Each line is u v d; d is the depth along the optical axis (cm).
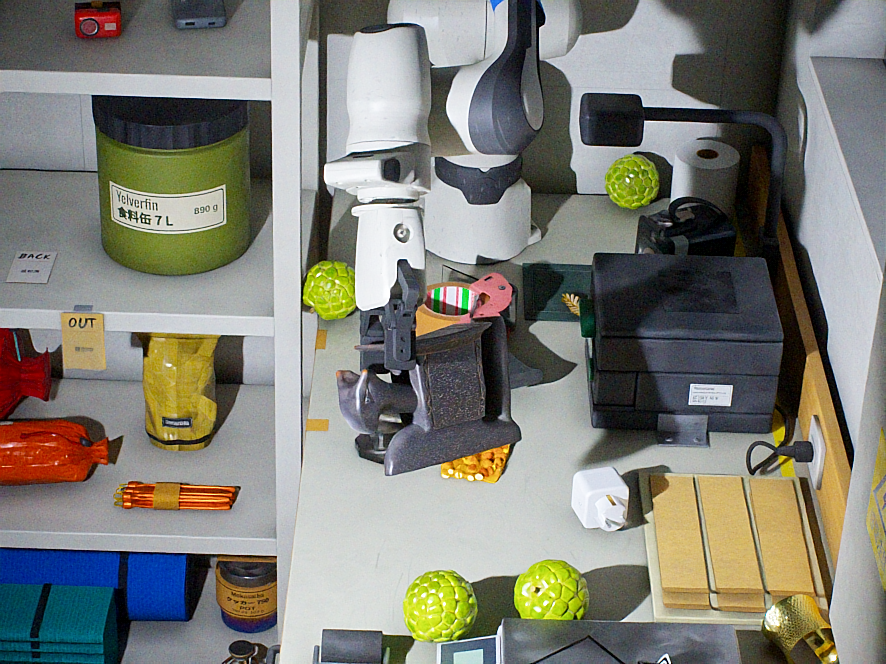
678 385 256.3
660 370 255.2
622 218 306.8
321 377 268.2
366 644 218.9
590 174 312.9
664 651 217.4
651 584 233.0
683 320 254.5
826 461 243.7
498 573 235.1
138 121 275.8
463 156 287.6
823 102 269.3
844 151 256.9
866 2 277.1
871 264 236.8
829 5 277.4
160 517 300.6
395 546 238.7
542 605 221.9
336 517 243.1
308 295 276.5
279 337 279.7
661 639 219.0
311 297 276.2
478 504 246.0
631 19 300.2
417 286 213.0
